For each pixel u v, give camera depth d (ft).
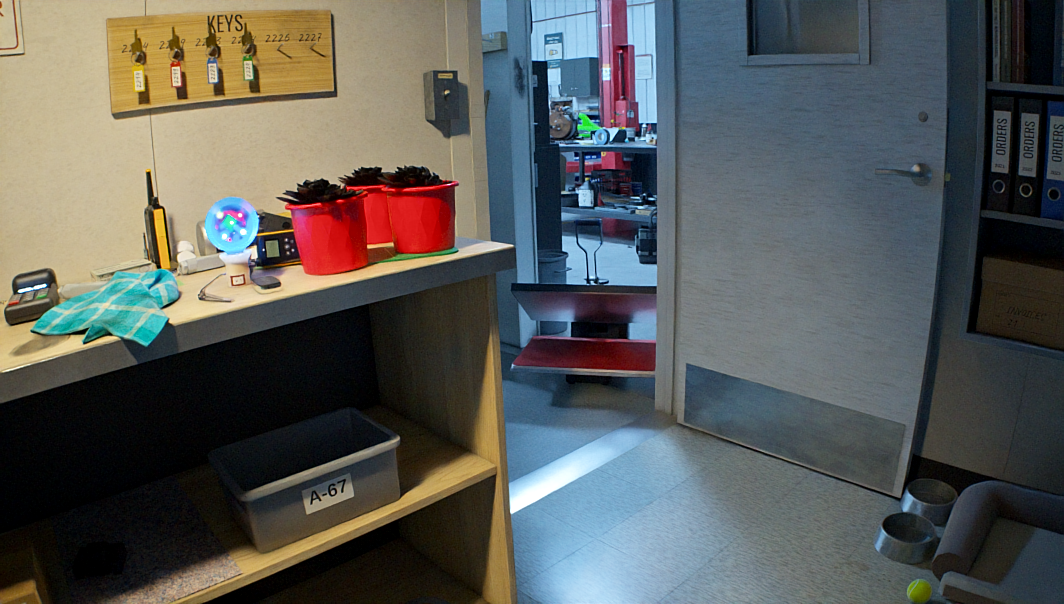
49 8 2.966
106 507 3.572
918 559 5.317
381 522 3.640
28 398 3.257
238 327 2.726
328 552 5.047
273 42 4.009
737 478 7.040
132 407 3.769
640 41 30.632
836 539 5.833
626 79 26.126
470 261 3.567
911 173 5.354
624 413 8.761
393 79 4.773
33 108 3.049
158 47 3.472
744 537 6.001
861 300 6.223
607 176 23.977
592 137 21.594
